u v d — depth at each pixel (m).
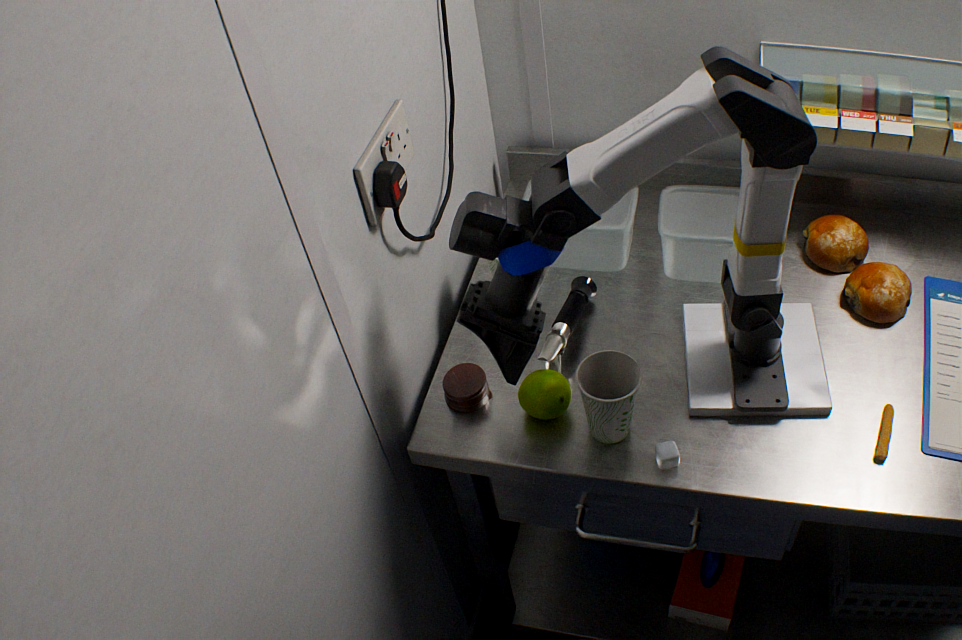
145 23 0.537
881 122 1.070
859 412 1.012
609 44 1.235
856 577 1.498
